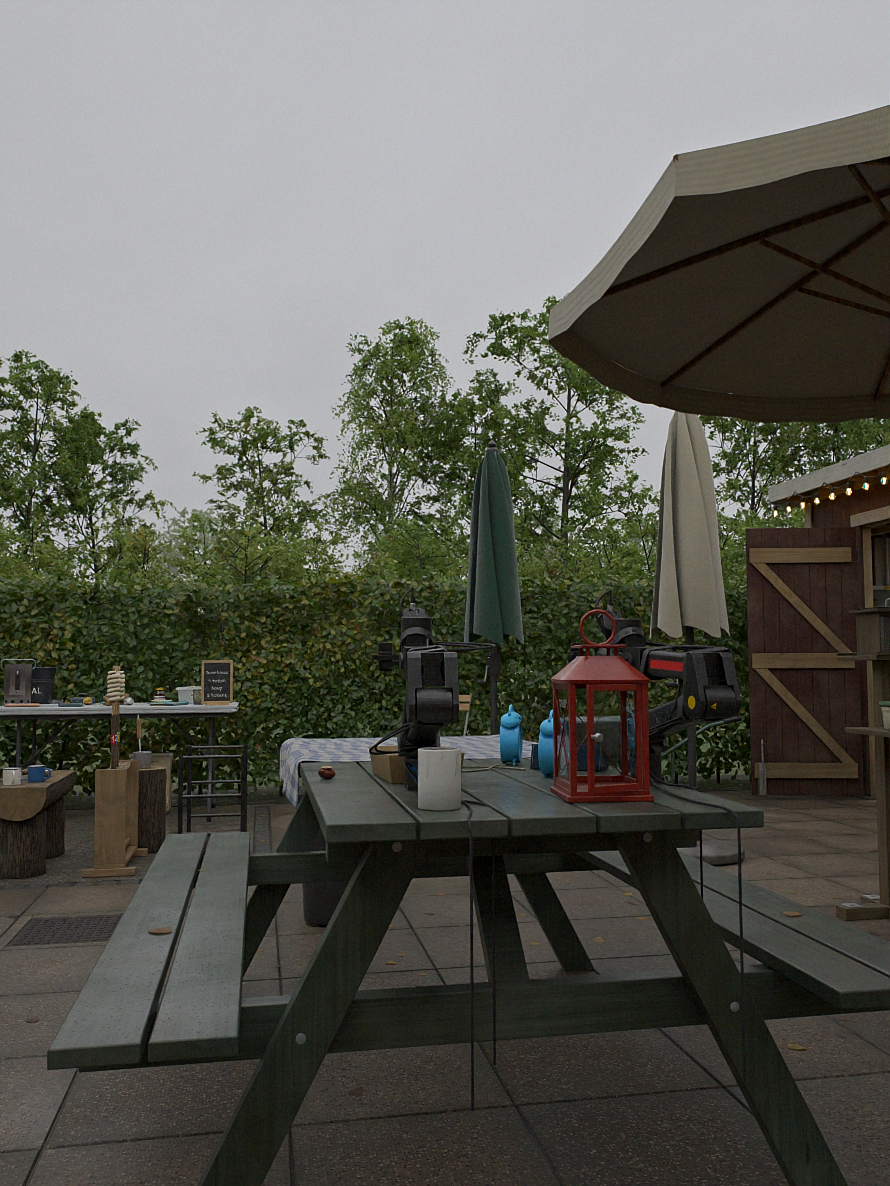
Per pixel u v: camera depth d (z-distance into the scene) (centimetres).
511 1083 227.6
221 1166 155.2
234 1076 232.0
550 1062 239.6
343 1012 160.3
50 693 650.8
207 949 183.5
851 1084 226.4
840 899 405.9
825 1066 236.6
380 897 162.6
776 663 710.5
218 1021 146.1
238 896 226.1
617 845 173.7
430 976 306.6
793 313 341.4
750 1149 196.1
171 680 714.1
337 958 160.7
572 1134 202.6
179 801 464.7
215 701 627.2
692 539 492.1
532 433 2651.1
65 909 393.6
